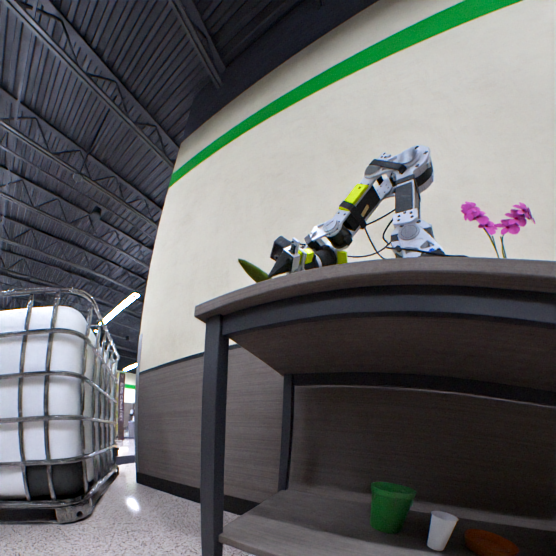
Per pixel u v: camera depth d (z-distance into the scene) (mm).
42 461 738
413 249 190
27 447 719
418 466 648
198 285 1094
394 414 677
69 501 854
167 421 1375
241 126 598
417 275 171
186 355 1215
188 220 1059
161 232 1236
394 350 427
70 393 804
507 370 294
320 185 557
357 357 530
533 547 254
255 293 303
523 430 383
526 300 100
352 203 247
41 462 735
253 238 838
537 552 232
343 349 494
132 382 12503
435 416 587
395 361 494
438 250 168
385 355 472
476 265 116
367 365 578
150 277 1354
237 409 1063
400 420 667
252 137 604
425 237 176
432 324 267
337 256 365
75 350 777
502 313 127
